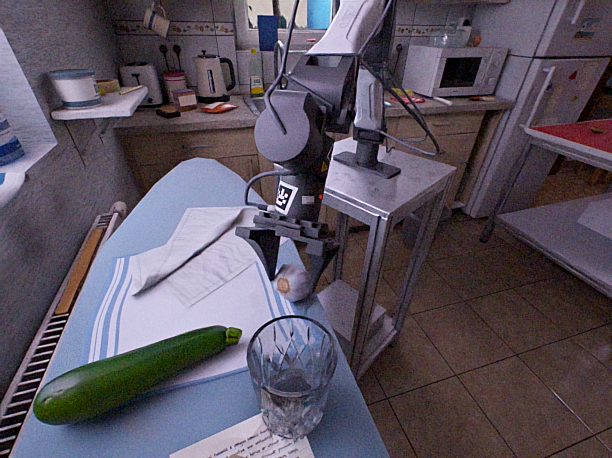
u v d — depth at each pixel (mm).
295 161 283
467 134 1805
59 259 688
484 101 1709
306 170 320
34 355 491
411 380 1222
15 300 534
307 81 331
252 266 492
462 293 1624
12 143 653
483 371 1257
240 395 321
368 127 717
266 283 460
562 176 2927
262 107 1715
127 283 457
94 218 903
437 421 1096
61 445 282
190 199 679
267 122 278
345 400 318
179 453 277
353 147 970
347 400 318
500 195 1813
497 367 1273
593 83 1776
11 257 542
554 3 1484
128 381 294
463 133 1794
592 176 2726
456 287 1661
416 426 1081
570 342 1378
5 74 664
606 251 1569
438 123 1698
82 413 273
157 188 722
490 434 1063
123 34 1492
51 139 759
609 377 1242
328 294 1274
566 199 2534
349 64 331
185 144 1358
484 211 2171
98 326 391
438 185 797
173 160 1383
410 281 1095
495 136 1909
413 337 1391
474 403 1150
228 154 1443
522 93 1701
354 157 846
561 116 1854
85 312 411
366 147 785
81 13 1079
